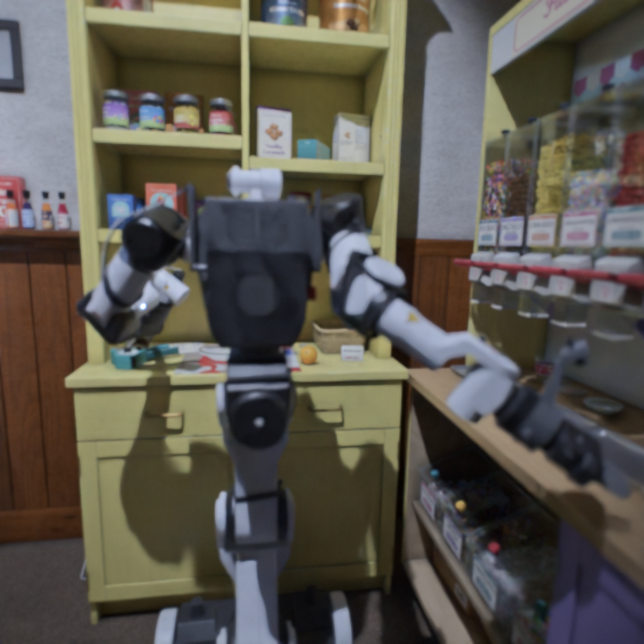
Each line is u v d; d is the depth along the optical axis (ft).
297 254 2.916
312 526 5.376
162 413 4.869
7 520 6.505
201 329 6.442
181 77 5.880
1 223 5.815
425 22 6.351
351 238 3.128
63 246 5.976
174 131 5.607
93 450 4.819
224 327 2.985
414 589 5.842
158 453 4.930
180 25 4.761
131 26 4.731
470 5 6.405
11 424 6.318
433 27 6.378
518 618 3.543
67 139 5.918
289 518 3.811
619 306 3.130
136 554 5.104
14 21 5.558
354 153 5.862
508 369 2.422
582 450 2.276
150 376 4.754
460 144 6.705
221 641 3.751
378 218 5.604
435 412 5.579
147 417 4.732
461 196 6.835
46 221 5.723
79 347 6.294
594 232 3.459
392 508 5.472
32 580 5.862
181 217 3.457
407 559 5.860
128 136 4.858
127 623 5.235
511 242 4.561
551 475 2.986
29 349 6.194
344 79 6.185
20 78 5.672
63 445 6.473
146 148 5.491
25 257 6.000
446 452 5.692
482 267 4.608
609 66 4.635
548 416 2.348
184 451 4.970
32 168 5.912
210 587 5.281
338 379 5.057
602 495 2.756
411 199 6.728
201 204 5.950
